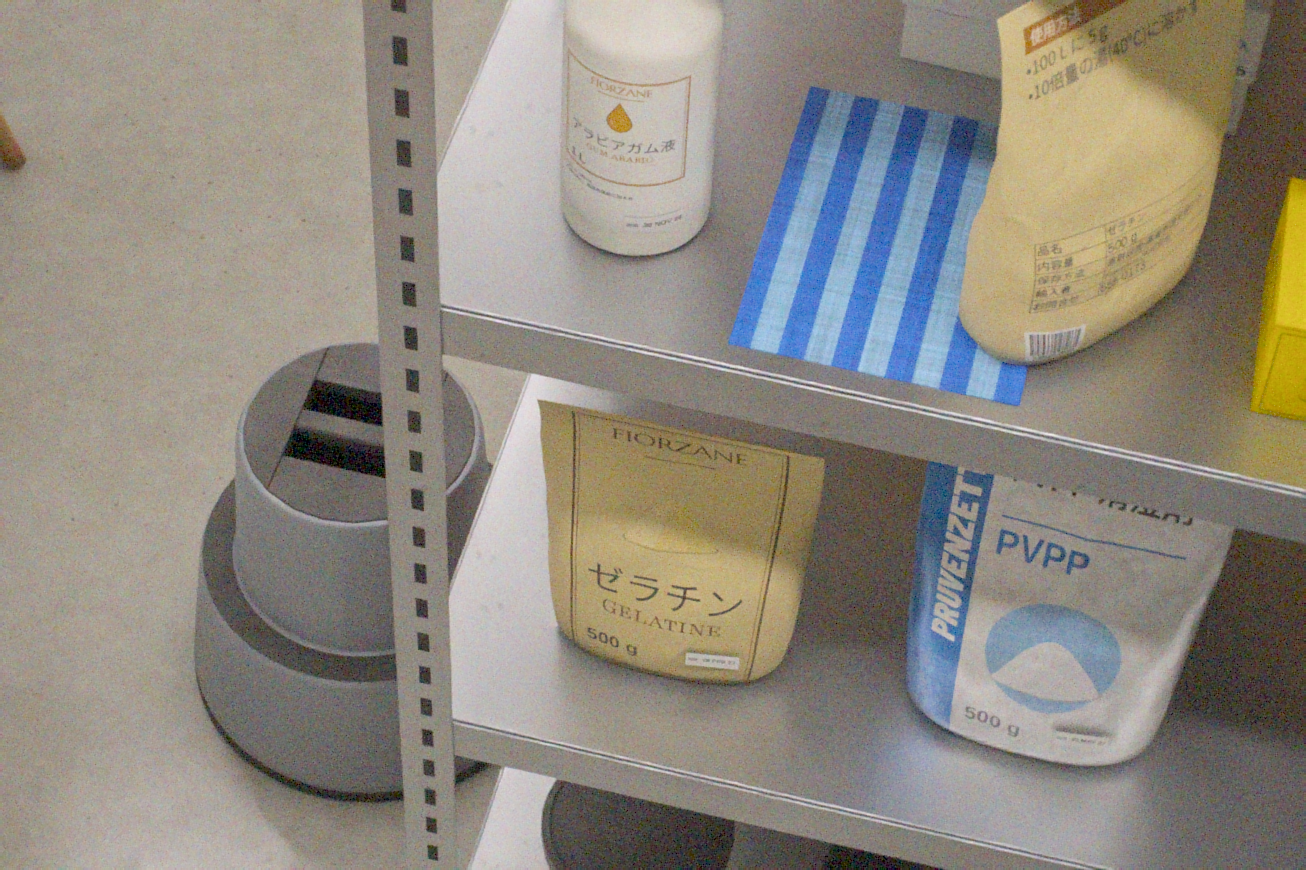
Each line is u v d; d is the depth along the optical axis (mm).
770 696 2123
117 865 3135
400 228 1711
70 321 3605
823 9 1931
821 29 1919
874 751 2097
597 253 1790
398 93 1626
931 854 2078
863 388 1732
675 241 1785
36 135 3799
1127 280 1719
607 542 2037
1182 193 1697
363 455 3234
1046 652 2002
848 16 1928
